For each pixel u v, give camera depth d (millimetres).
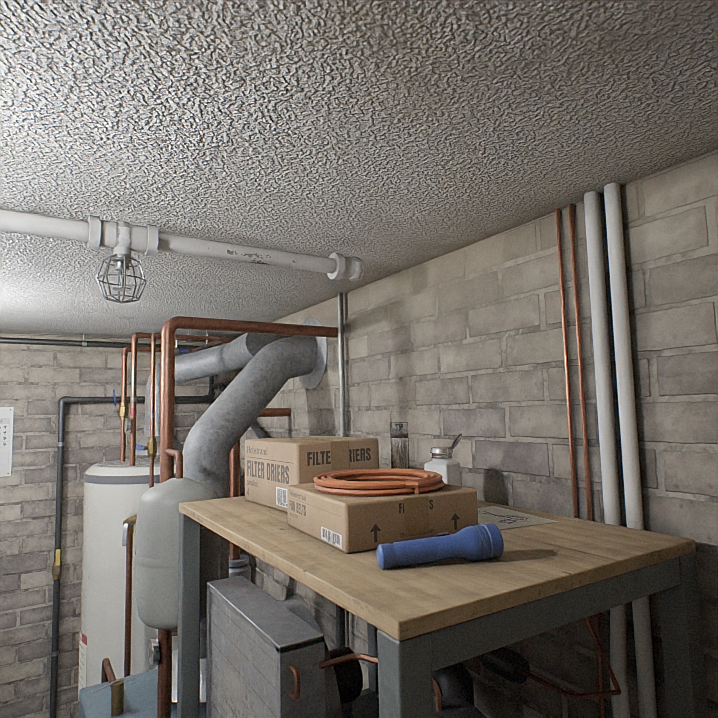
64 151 777
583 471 992
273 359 1807
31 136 734
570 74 624
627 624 912
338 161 828
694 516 826
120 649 2005
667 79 638
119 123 707
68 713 2395
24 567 2359
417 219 1090
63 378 2505
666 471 864
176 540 1250
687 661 764
